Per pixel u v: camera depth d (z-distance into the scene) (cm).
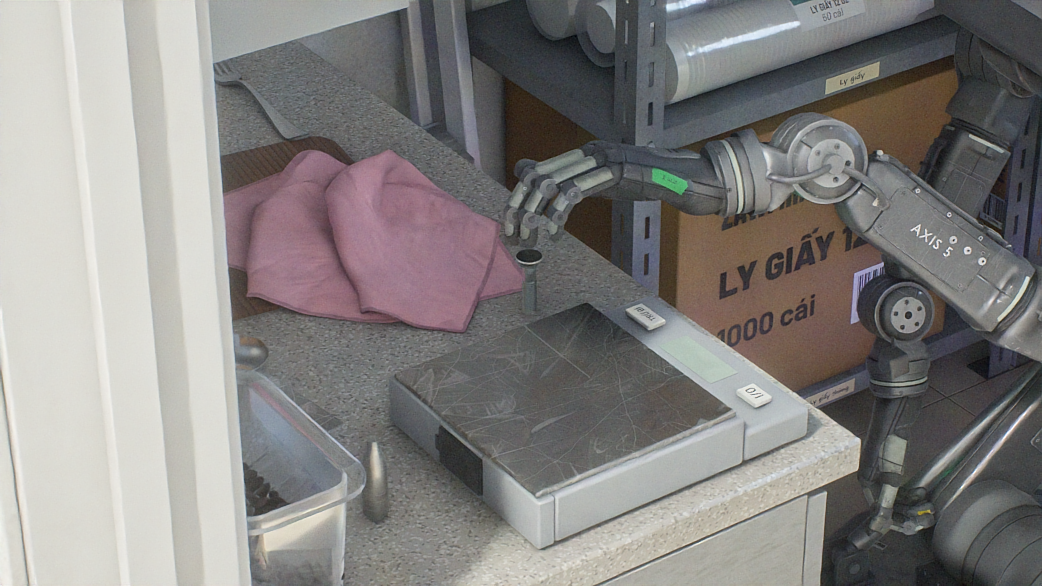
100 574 135.9
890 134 318.2
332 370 191.8
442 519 175.7
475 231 206.3
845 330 329.9
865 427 340.3
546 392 180.5
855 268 325.6
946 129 260.4
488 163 334.3
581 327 187.9
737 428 178.4
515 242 194.8
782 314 321.2
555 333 187.2
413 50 310.8
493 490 174.9
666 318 192.3
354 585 169.5
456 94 310.0
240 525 141.0
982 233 199.8
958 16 232.8
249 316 198.5
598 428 176.7
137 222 125.7
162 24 123.0
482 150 332.7
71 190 124.1
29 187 122.6
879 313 258.7
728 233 308.9
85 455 131.8
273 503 171.5
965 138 257.9
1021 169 334.0
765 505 180.8
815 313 324.9
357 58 314.2
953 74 320.2
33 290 125.4
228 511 139.2
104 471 133.0
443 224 207.0
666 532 175.7
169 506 135.0
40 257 124.8
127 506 133.3
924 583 266.7
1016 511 262.5
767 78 304.4
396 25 315.5
